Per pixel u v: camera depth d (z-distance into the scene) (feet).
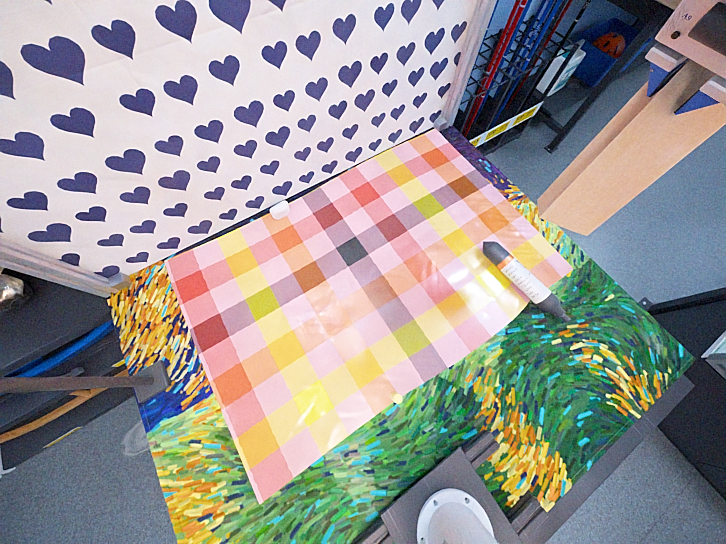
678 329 3.936
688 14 0.739
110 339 3.382
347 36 1.614
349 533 1.560
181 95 1.387
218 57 1.347
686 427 3.721
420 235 2.321
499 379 1.892
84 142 1.319
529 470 1.691
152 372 1.835
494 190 2.518
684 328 3.865
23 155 1.234
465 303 2.095
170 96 1.365
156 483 3.933
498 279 2.173
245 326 1.995
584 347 1.986
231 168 1.888
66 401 4.174
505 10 4.708
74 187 1.448
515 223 2.383
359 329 2.004
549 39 4.683
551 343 1.993
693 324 3.814
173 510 1.586
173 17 1.151
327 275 2.161
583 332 2.029
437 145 2.723
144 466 4.009
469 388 1.867
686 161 6.508
